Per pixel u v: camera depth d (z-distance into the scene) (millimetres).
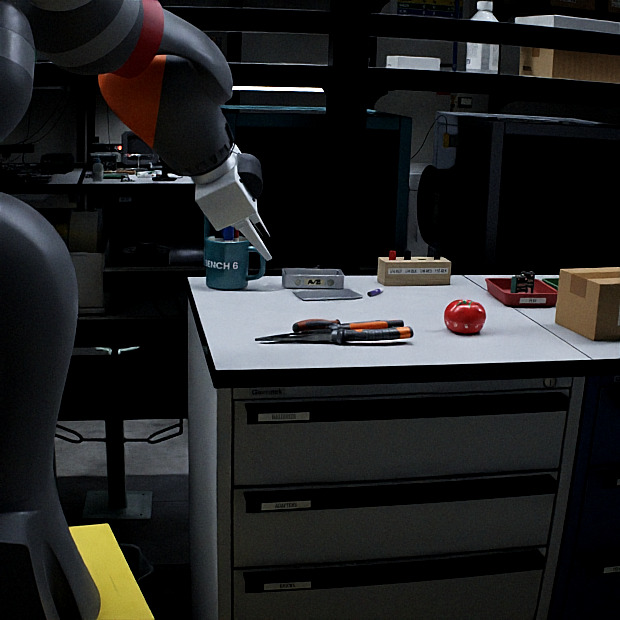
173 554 2596
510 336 1563
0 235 773
